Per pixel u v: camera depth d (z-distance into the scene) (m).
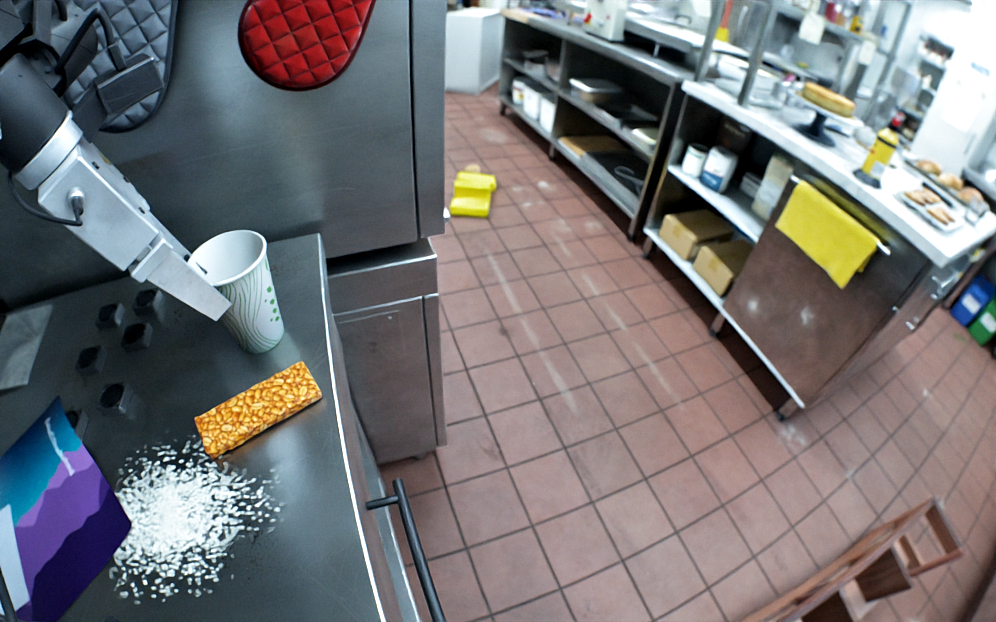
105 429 0.303
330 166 0.507
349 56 0.402
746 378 1.536
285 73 0.380
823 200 1.004
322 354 0.400
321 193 0.529
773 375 1.553
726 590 0.961
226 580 0.238
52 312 0.396
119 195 0.195
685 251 1.762
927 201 0.866
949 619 0.739
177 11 0.305
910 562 0.843
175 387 0.351
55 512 0.233
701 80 1.409
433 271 0.700
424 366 0.871
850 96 2.856
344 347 0.745
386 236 0.617
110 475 0.273
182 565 0.238
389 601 0.319
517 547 1.063
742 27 3.005
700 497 1.180
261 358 0.389
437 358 0.871
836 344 1.099
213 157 0.433
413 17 0.416
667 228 1.835
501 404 1.404
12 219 0.336
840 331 1.079
